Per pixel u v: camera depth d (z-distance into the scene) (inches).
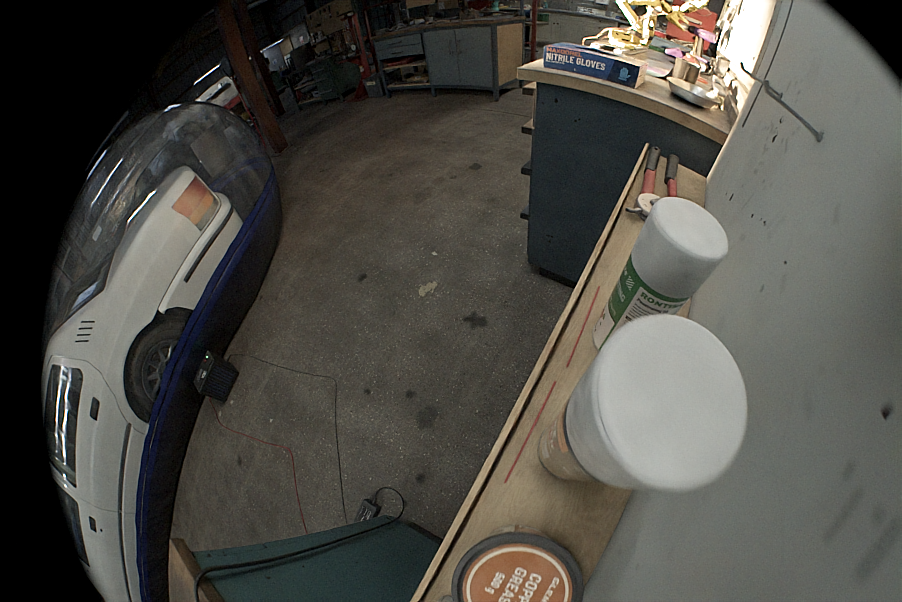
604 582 9.08
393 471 40.62
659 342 3.76
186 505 33.87
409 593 18.82
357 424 42.80
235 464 38.98
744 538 4.27
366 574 18.03
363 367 45.94
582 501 11.66
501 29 52.73
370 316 49.11
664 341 3.77
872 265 2.55
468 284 51.15
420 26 50.66
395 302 50.01
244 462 39.32
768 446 4.96
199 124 73.43
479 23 48.50
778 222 6.92
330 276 52.43
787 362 5.28
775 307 6.43
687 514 6.91
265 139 91.20
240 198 61.61
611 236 16.37
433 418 43.40
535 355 46.82
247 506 36.51
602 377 3.62
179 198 21.95
